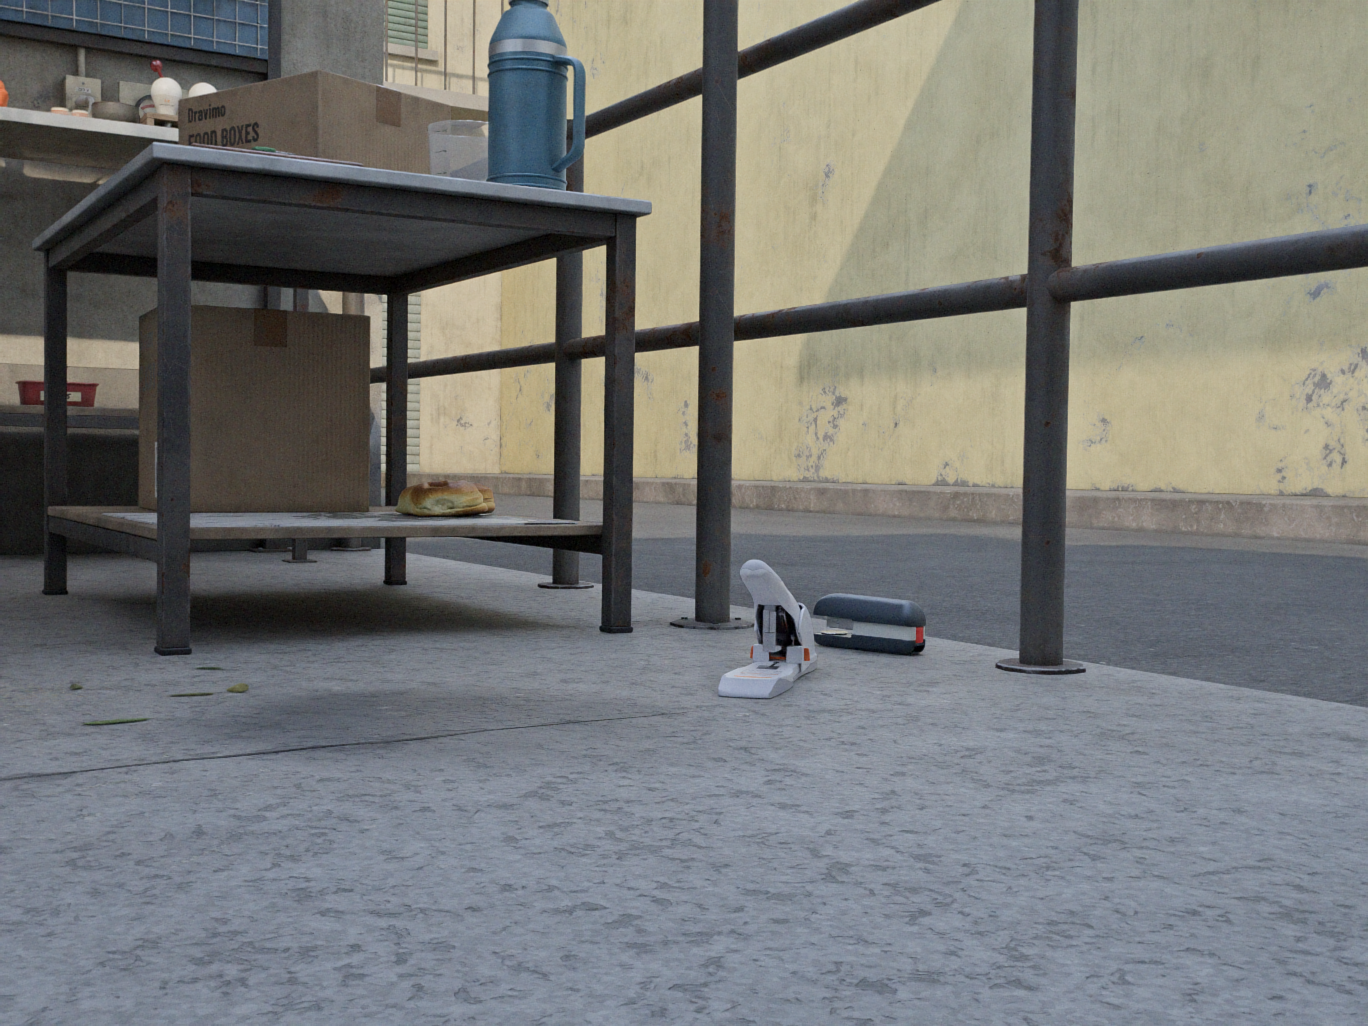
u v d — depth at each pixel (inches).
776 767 43.99
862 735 49.47
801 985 25.56
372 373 140.08
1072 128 65.63
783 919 29.25
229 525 70.07
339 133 88.35
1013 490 269.73
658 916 29.32
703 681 61.30
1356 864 34.19
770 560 142.64
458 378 523.16
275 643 72.01
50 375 95.08
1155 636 81.54
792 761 44.92
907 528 224.39
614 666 65.46
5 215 132.97
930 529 221.93
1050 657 66.01
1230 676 65.96
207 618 82.87
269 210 78.64
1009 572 130.85
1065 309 65.70
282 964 26.28
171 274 66.63
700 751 46.27
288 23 144.76
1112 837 36.25
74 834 35.16
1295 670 68.35
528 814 37.66
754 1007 24.49
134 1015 23.84
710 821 37.19
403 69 509.71
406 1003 24.46
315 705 53.96
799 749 46.84
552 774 42.54
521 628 80.00
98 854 33.42
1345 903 31.07
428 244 89.89
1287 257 55.14
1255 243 56.58
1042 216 65.55
